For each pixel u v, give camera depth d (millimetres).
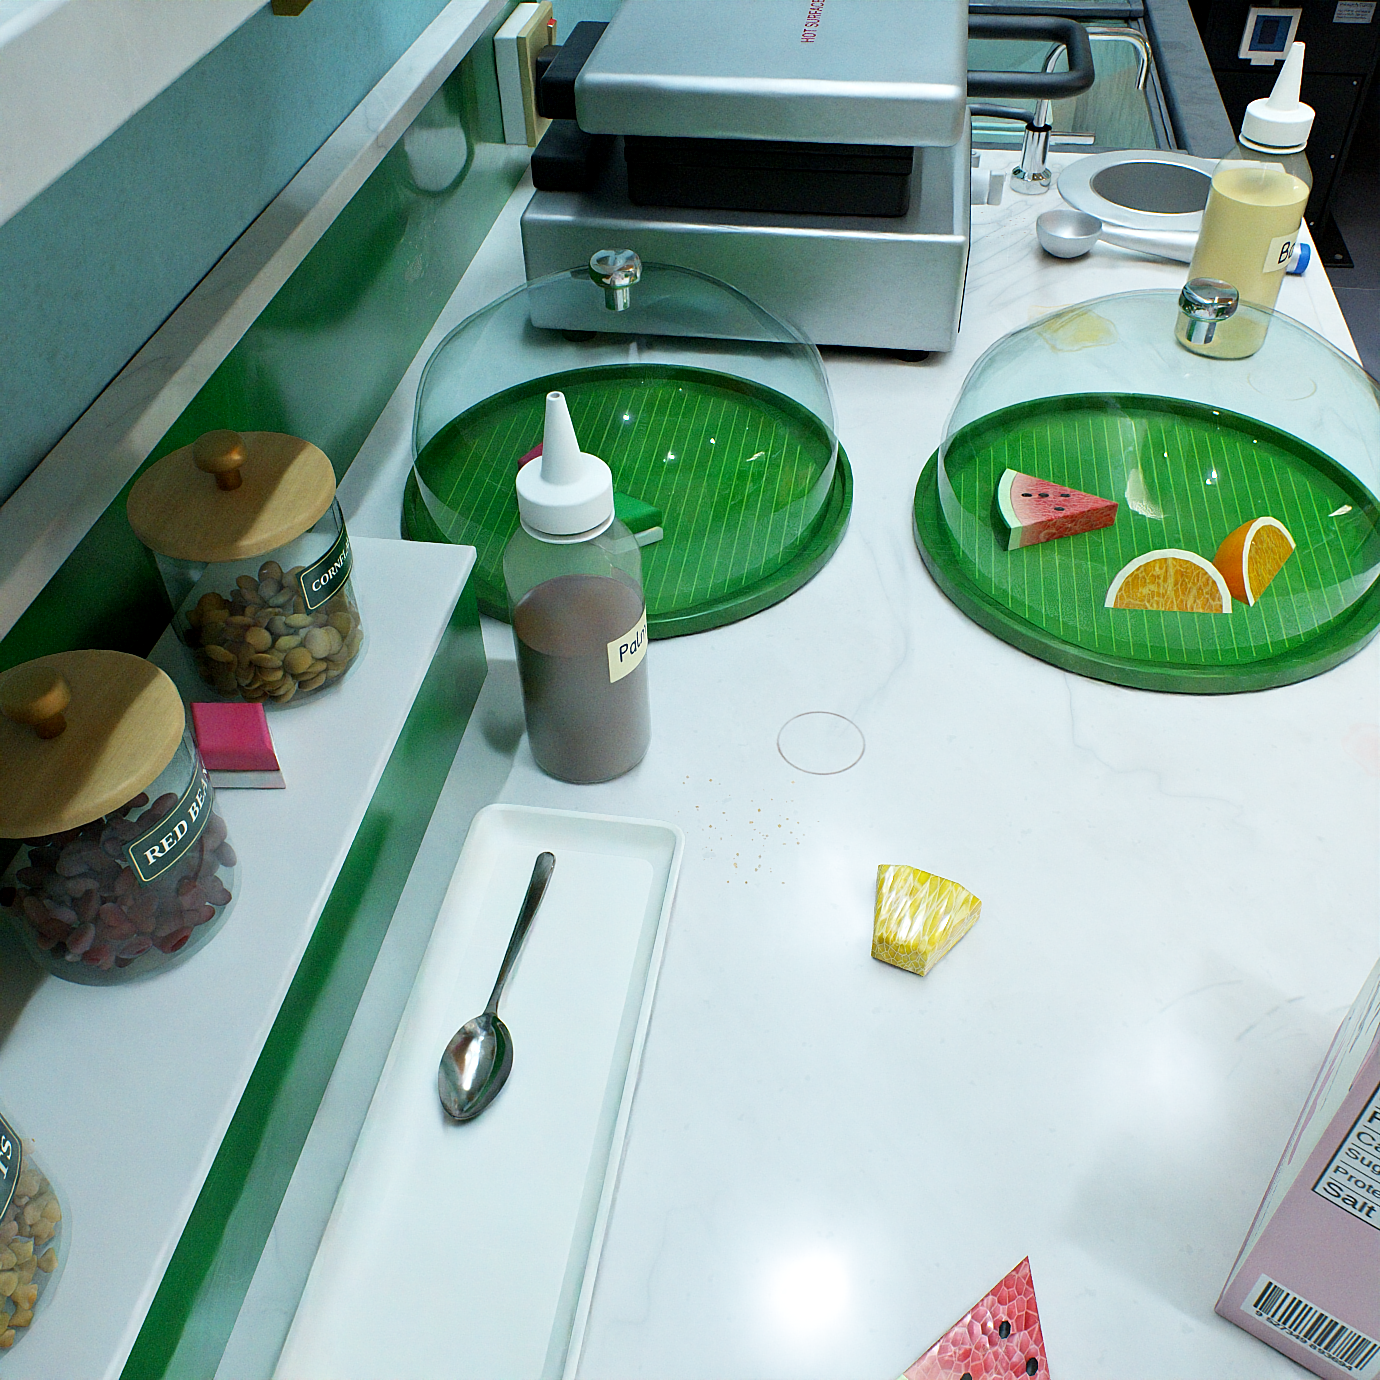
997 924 592
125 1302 399
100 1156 433
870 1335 467
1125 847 622
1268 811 636
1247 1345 462
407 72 907
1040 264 1044
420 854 629
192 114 672
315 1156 520
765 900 605
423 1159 514
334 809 540
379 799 570
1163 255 1031
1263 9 2576
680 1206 502
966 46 872
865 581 767
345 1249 485
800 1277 482
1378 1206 383
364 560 657
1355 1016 485
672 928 595
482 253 1080
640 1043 533
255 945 492
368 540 669
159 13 252
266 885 512
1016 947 583
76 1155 434
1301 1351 450
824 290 902
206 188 692
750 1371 460
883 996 567
